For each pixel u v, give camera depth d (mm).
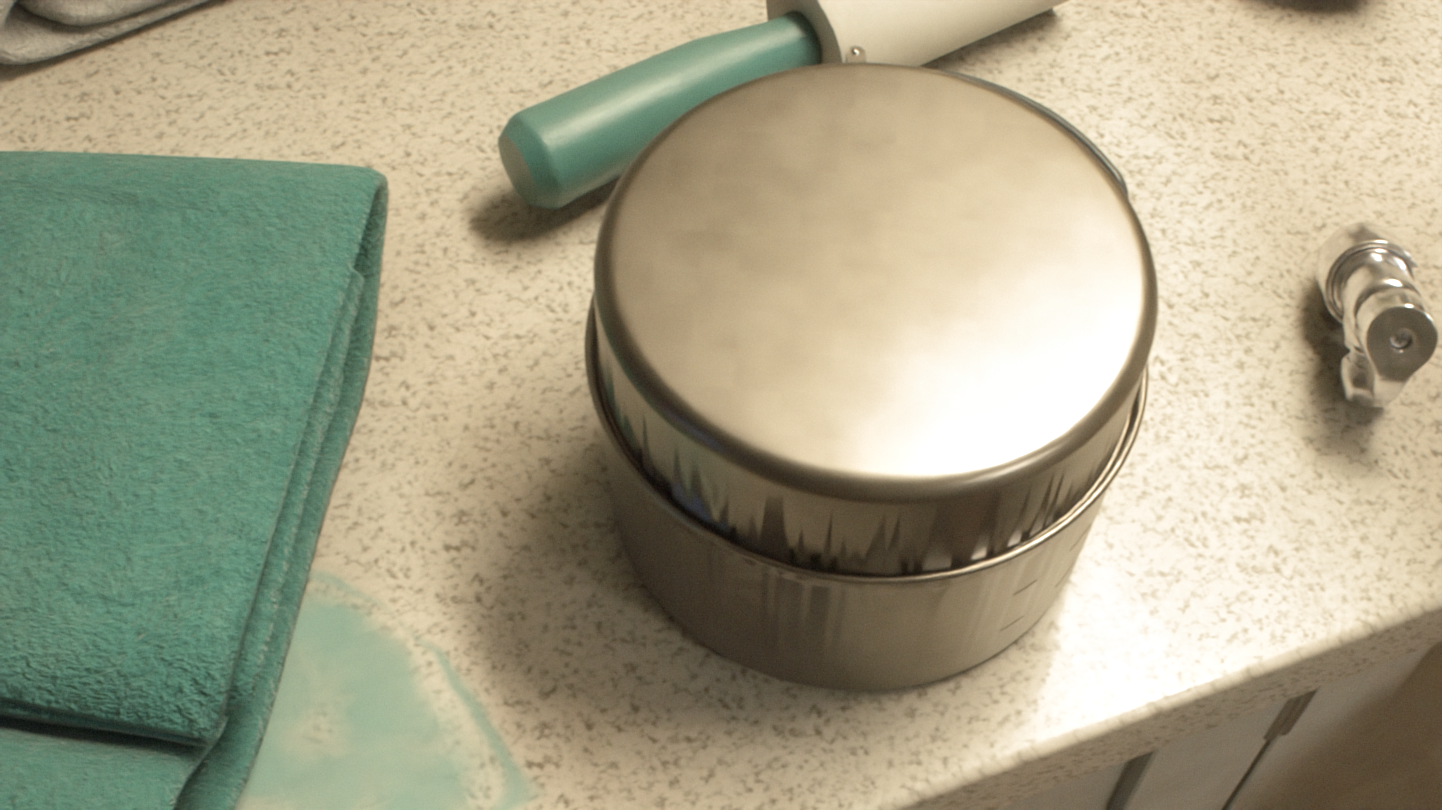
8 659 423
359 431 514
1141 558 504
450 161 556
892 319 410
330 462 494
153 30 579
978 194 426
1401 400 530
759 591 439
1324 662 506
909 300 412
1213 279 545
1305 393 529
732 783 474
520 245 542
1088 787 626
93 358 458
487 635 489
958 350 407
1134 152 565
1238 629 496
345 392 504
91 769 414
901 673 473
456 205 548
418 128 561
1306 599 501
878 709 483
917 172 428
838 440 396
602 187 552
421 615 491
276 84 569
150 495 442
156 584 432
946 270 416
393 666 484
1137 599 499
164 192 482
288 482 449
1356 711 649
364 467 509
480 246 542
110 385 455
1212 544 507
